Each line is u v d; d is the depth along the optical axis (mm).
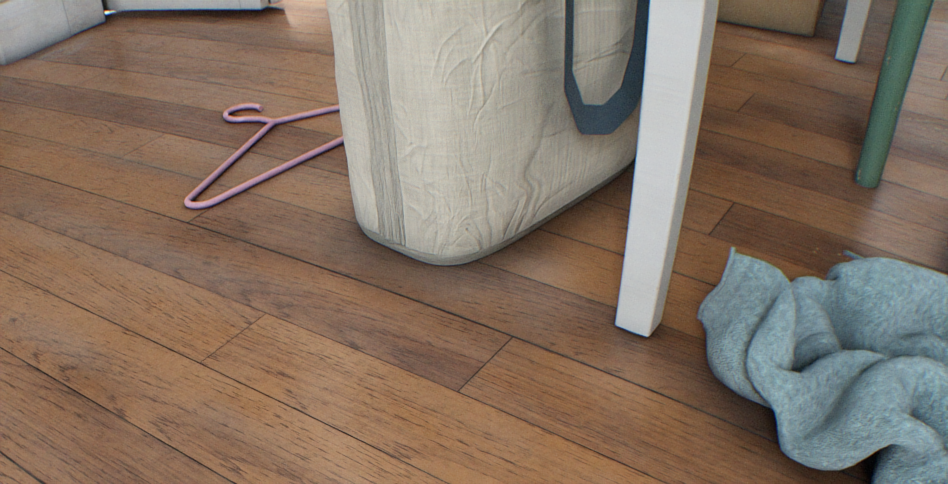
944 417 424
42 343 733
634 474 526
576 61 637
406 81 602
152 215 879
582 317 650
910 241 674
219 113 1070
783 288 478
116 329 730
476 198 670
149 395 656
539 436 563
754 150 827
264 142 978
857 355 467
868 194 740
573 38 617
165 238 837
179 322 723
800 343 524
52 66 1373
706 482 512
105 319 745
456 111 609
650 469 527
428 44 570
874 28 1101
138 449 613
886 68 667
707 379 579
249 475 577
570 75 612
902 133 832
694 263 685
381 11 575
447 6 547
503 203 685
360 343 665
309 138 968
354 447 582
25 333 750
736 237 707
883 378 433
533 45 592
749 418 546
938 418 427
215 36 1347
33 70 1376
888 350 498
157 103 1137
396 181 687
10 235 902
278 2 1462
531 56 598
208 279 767
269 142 975
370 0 575
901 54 649
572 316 653
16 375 705
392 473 559
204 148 991
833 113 883
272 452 590
